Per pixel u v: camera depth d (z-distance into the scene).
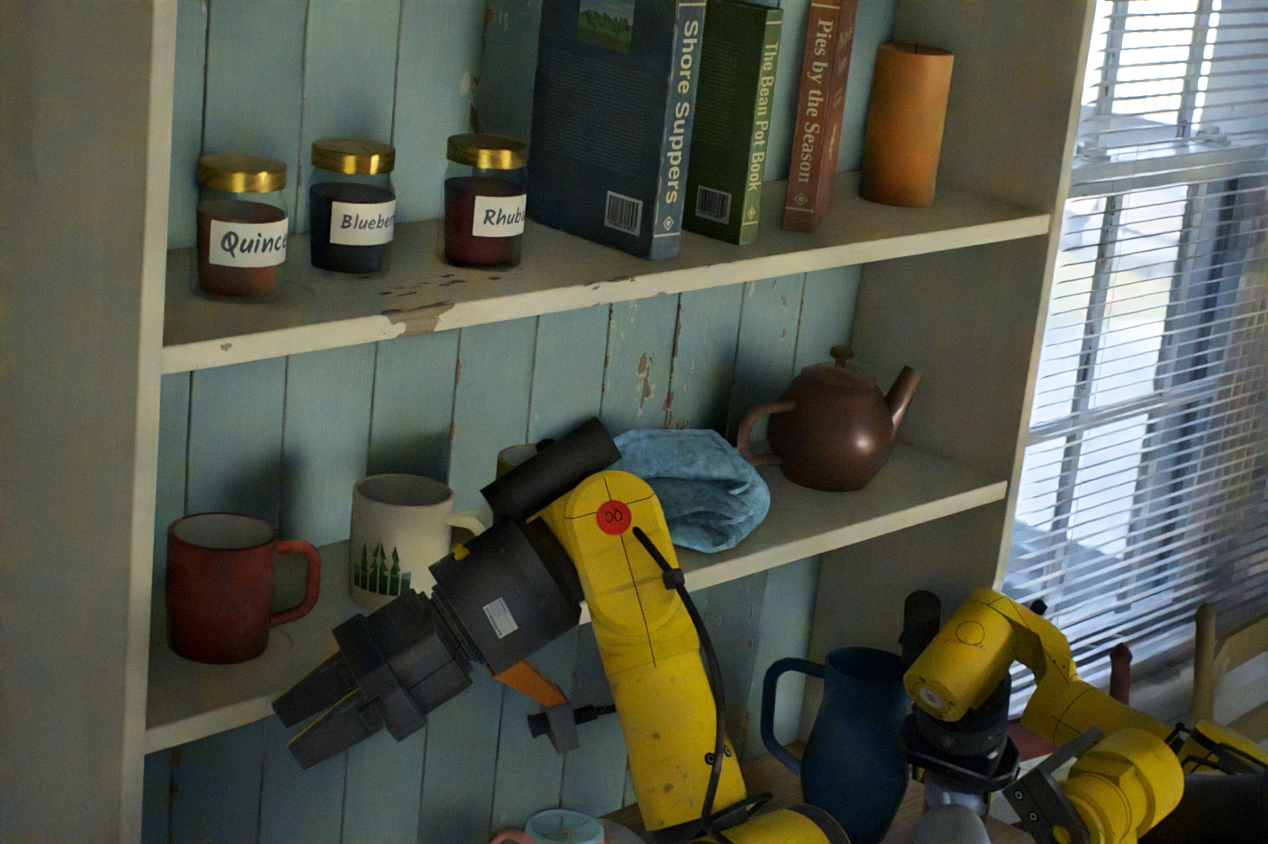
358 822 2.153
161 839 1.980
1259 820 1.723
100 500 1.595
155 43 1.478
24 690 1.702
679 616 1.539
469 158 1.821
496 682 2.240
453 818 2.250
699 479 2.172
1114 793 1.540
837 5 2.048
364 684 1.521
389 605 1.598
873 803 2.380
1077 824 1.511
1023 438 2.390
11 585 1.692
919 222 2.210
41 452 1.637
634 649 1.543
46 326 1.608
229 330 1.611
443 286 1.789
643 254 1.944
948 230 2.193
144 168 1.502
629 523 1.539
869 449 2.277
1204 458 3.140
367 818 2.161
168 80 1.493
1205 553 3.345
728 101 2.011
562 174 1.999
